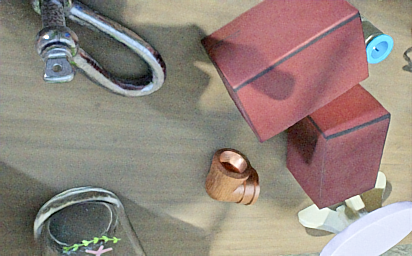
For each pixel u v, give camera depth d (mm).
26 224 321
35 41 205
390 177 466
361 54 263
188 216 383
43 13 215
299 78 258
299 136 341
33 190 304
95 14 237
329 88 272
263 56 250
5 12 228
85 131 290
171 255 408
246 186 348
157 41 270
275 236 454
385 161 444
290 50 245
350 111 319
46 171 298
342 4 249
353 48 258
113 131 299
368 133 314
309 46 246
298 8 262
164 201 360
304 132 330
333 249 392
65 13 229
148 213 362
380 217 390
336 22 244
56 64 203
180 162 340
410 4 327
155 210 362
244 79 245
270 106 263
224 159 349
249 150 360
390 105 392
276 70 248
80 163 305
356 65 267
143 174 333
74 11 229
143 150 319
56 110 273
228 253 441
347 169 332
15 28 235
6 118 264
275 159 379
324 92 272
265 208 417
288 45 247
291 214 440
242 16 278
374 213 393
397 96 388
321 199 343
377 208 424
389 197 491
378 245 418
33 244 335
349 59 263
